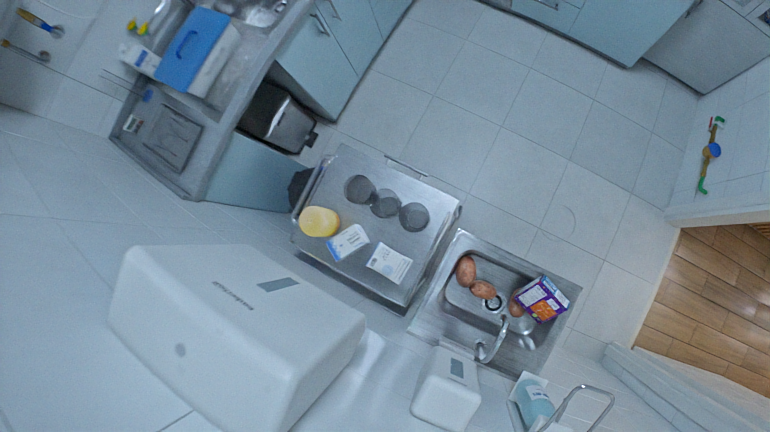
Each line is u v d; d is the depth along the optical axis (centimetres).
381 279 101.2
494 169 191.6
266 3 131.2
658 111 196.6
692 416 93.2
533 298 99.8
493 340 98.7
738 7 117.1
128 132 102.4
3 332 15.1
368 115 195.6
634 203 189.3
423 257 102.0
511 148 193.1
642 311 181.6
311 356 34.0
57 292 26.0
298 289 51.4
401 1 182.0
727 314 180.4
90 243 40.1
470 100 196.5
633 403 115.5
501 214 188.6
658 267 184.7
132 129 99.4
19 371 14.0
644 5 138.1
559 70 199.2
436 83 197.9
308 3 108.9
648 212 188.7
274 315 38.2
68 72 69.2
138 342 28.6
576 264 185.2
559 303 95.3
